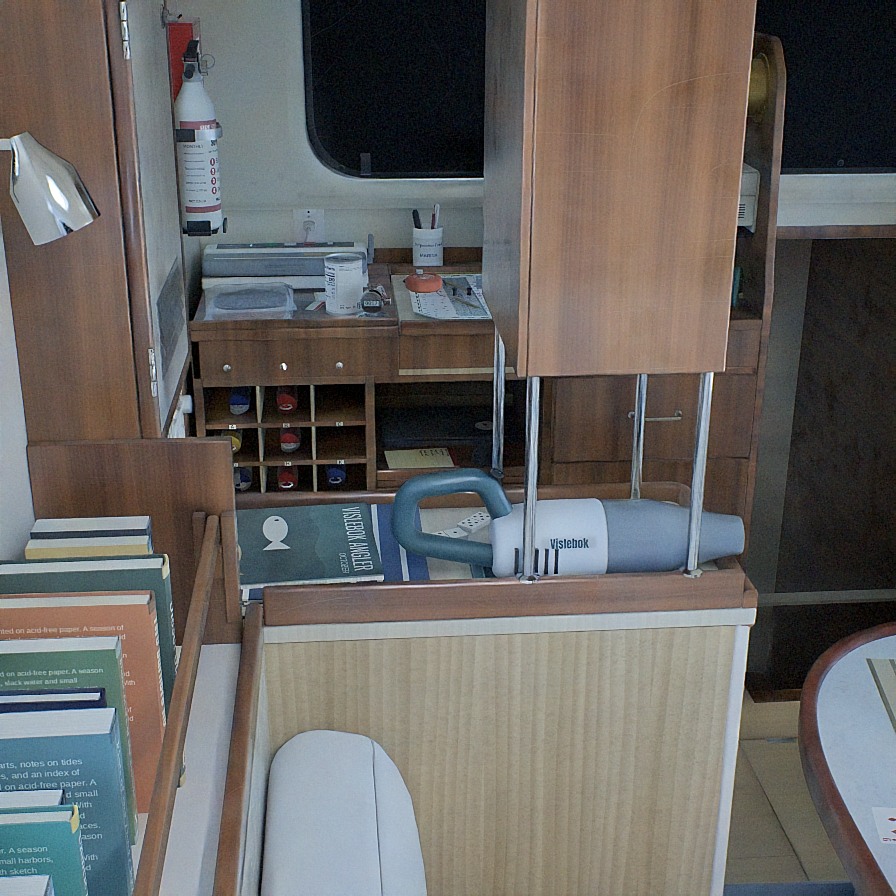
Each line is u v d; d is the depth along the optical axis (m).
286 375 2.620
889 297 3.581
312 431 2.670
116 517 1.270
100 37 1.172
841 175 3.112
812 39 2.894
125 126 1.205
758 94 2.585
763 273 2.644
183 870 1.061
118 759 0.903
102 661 1.024
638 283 1.303
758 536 4.525
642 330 1.321
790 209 3.130
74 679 1.028
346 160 2.983
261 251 2.892
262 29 2.746
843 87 2.972
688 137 1.254
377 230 3.063
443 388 3.207
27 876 0.793
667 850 1.584
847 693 1.699
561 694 1.490
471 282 2.916
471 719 1.492
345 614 1.429
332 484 2.773
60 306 1.258
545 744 1.513
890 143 3.069
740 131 1.256
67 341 1.271
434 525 1.671
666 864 1.592
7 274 1.243
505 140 1.364
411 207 3.030
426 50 2.841
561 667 1.477
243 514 1.654
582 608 1.451
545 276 1.292
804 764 1.576
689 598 1.459
